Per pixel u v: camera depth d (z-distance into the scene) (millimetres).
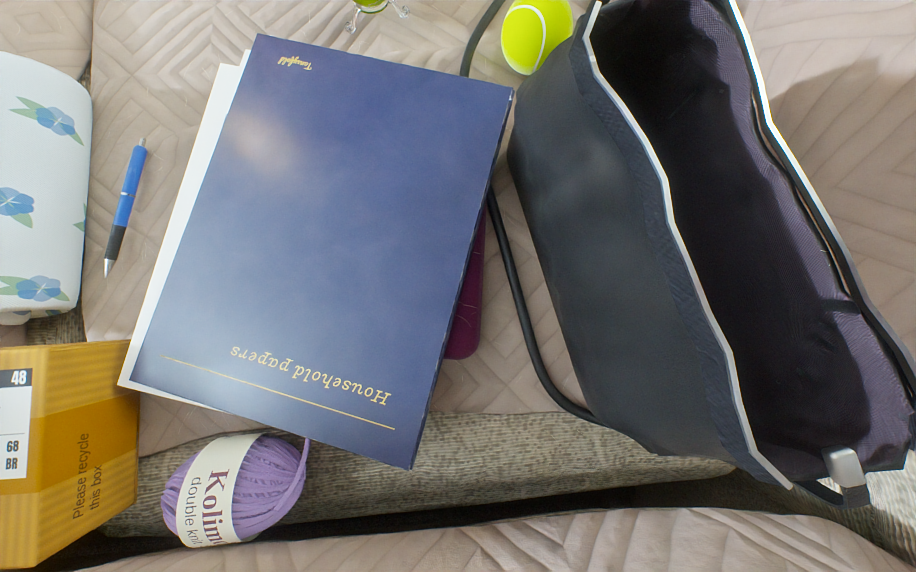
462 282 249
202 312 254
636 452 304
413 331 243
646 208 143
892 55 223
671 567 196
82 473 236
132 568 224
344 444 236
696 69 189
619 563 200
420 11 330
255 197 263
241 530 226
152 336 254
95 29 348
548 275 268
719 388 129
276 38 280
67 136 294
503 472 302
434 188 256
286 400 242
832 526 225
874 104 232
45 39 350
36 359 220
